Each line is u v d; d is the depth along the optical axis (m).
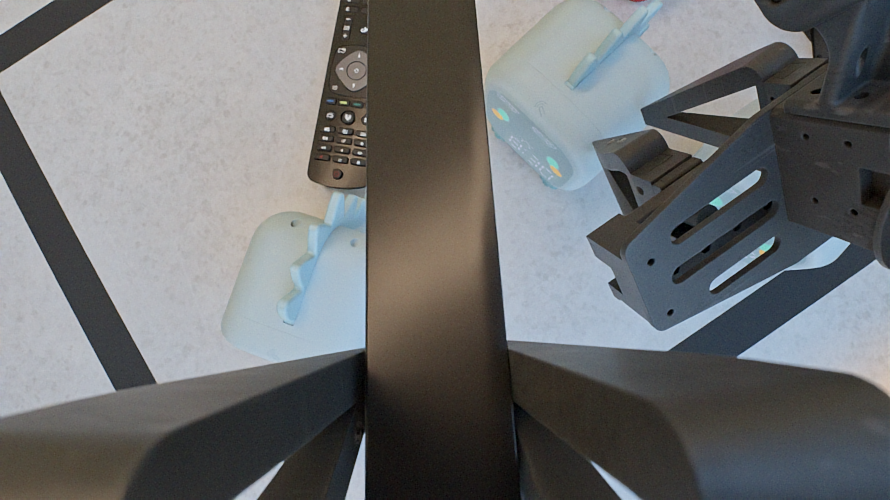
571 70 0.260
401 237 0.094
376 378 0.086
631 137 0.193
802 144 0.135
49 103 0.380
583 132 0.258
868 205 0.128
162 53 0.381
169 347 0.356
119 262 0.364
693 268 0.157
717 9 0.366
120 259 0.364
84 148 0.375
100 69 0.381
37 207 0.371
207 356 0.354
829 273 0.342
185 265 0.362
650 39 0.366
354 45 0.352
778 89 0.178
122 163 0.372
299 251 0.256
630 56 0.260
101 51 0.383
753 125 0.139
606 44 0.248
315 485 0.074
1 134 0.379
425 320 0.088
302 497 0.072
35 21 0.388
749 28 0.364
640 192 0.182
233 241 0.362
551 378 0.061
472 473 0.078
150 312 0.359
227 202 0.366
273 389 0.055
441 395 0.083
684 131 0.238
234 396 0.050
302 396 0.064
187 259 0.362
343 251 0.258
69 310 0.362
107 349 0.357
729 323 0.342
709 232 0.150
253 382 0.059
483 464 0.078
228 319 0.259
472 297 0.088
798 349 0.338
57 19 0.387
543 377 0.065
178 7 0.384
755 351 0.339
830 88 0.117
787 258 0.167
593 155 0.263
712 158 0.141
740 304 0.343
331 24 0.377
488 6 0.374
